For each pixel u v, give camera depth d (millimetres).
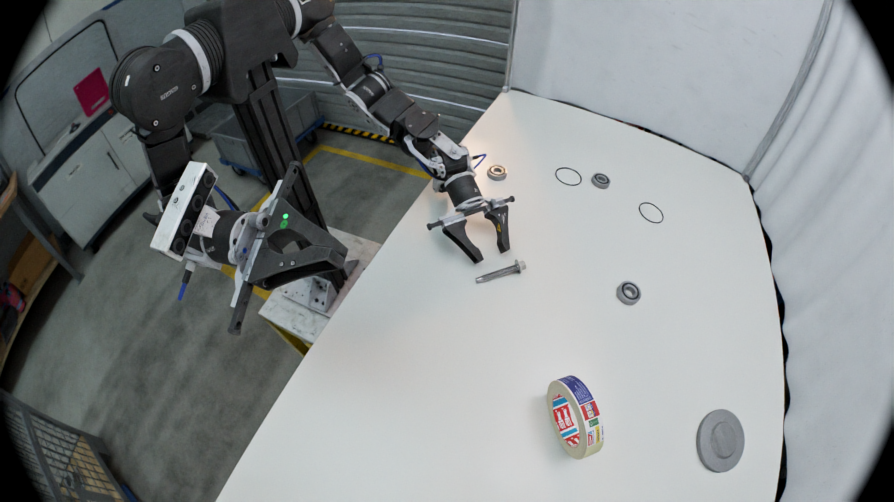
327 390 467
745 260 621
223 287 1450
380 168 1968
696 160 853
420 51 1528
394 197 1815
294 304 886
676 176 794
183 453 959
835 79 360
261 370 1217
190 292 1424
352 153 2066
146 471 869
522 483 390
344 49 507
